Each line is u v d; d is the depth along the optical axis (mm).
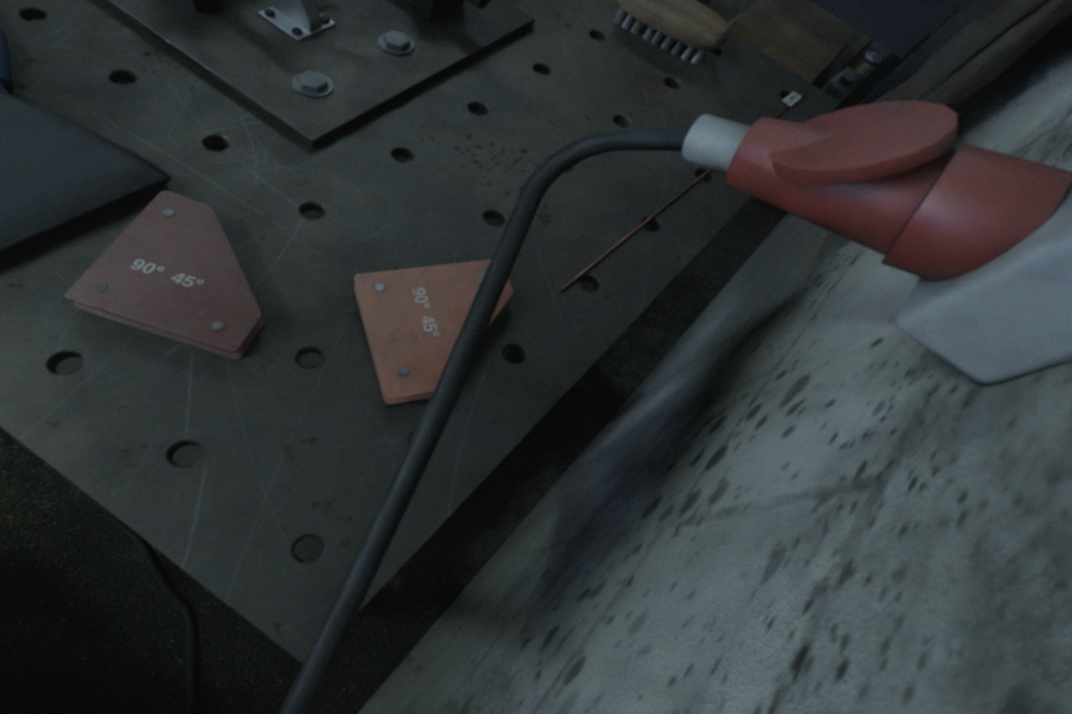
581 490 995
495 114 585
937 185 278
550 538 894
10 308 401
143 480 374
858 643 248
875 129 299
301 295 453
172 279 417
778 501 403
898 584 256
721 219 592
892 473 323
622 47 679
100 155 451
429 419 347
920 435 330
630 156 602
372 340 431
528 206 395
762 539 380
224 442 394
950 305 288
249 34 545
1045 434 255
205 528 370
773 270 1195
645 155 608
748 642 308
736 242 1749
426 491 410
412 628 1115
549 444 1338
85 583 1033
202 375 410
